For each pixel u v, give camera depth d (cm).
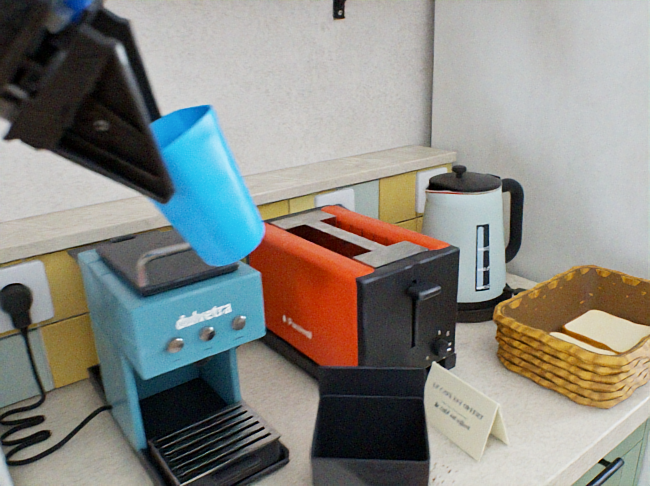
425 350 72.3
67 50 26.9
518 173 105.2
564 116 95.1
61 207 82.4
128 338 52.1
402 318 67.8
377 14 108.3
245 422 61.7
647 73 82.8
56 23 27.4
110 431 68.1
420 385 55.7
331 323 69.1
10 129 27.9
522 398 71.5
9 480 55.2
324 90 105.4
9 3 28.4
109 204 84.3
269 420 69.2
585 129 92.6
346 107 109.6
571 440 63.7
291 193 91.1
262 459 58.7
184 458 56.5
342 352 68.7
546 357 71.4
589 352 66.4
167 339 51.4
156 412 69.2
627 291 86.8
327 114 107.3
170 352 51.9
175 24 85.6
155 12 83.3
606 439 65.0
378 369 55.5
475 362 79.9
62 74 27.4
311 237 81.8
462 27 107.5
